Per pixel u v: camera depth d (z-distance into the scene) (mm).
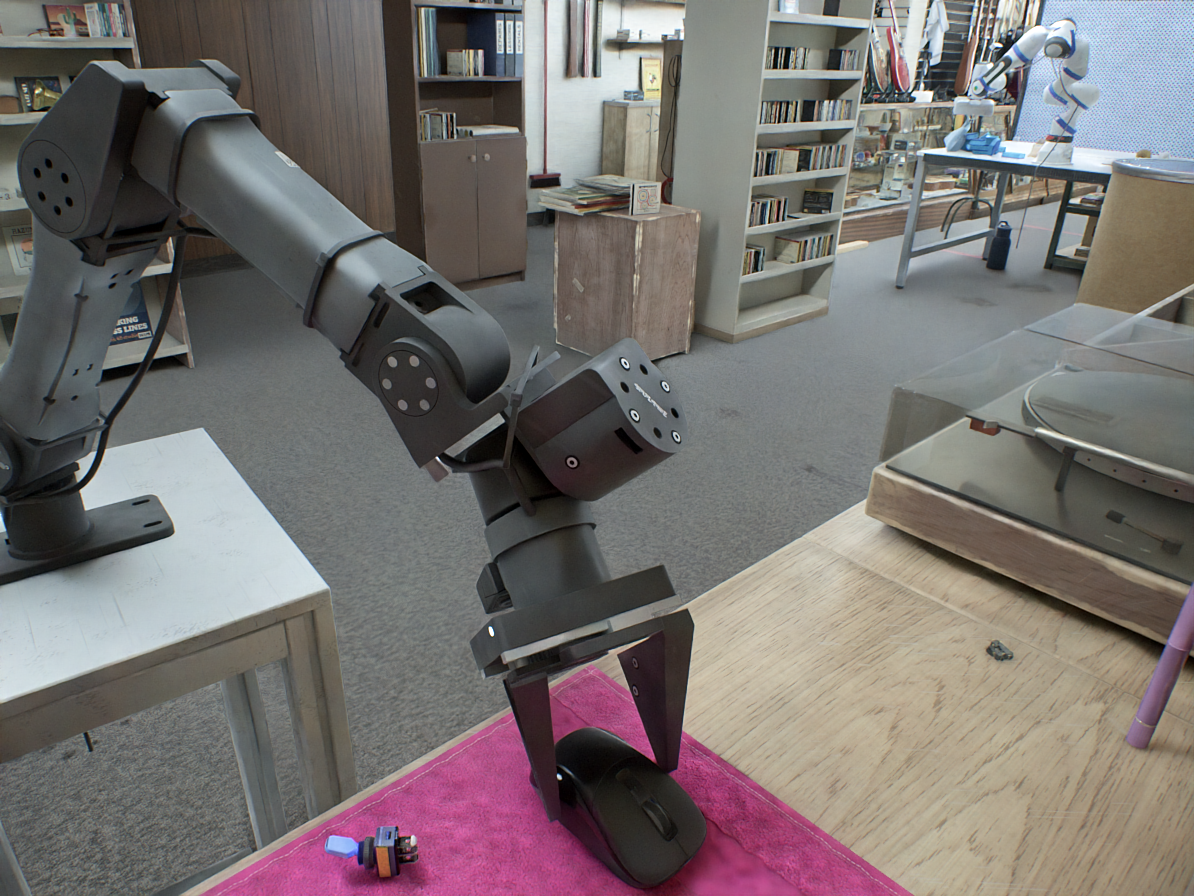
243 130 469
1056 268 5531
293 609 663
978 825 475
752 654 609
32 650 597
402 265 458
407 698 1749
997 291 4930
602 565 451
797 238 4089
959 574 708
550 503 446
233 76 494
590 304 3616
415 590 2097
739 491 2604
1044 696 573
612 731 532
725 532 2381
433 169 4198
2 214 3055
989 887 439
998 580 701
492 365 456
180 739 1628
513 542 443
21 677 571
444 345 429
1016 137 5334
